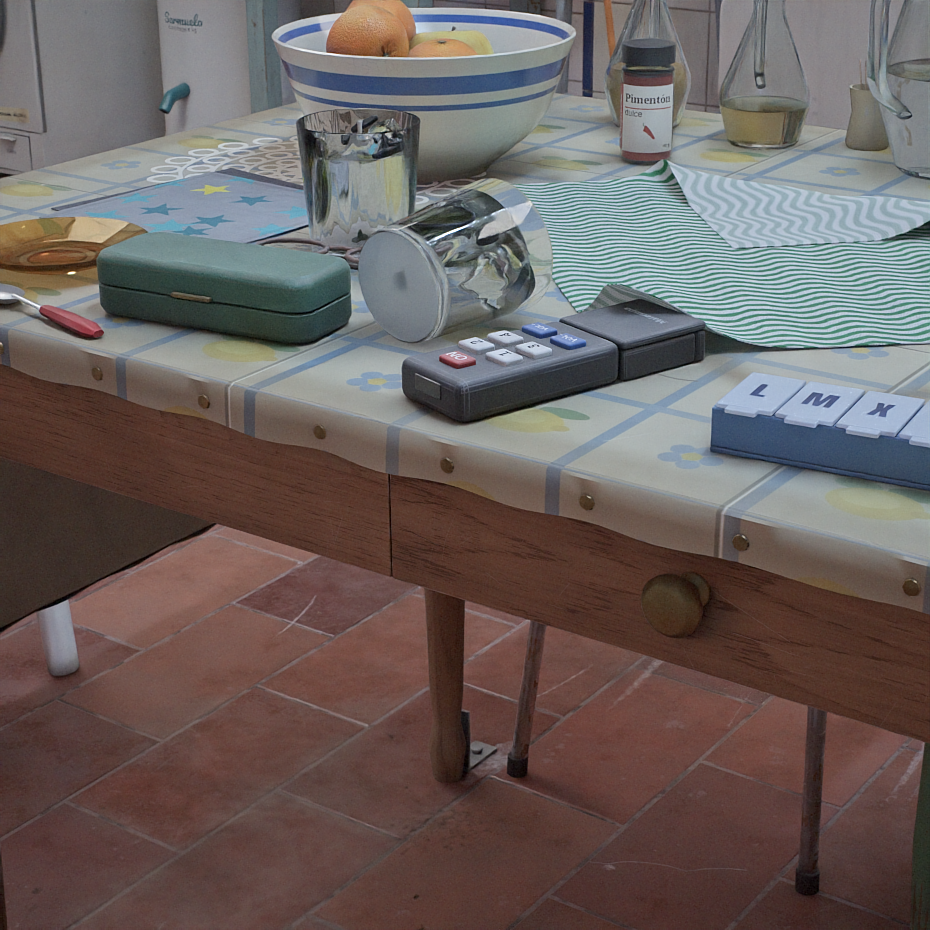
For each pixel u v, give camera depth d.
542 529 1.028
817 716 1.824
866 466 0.913
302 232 1.348
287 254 1.146
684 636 0.962
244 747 2.144
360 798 2.043
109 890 1.889
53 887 1.895
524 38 1.565
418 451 0.983
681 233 1.333
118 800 2.043
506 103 1.426
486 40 1.518
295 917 1.845
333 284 1.121
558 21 1.531
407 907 1.858
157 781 2.078
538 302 1.188
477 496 1.048
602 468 0.933
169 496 1.202
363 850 1.951
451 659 2.009
